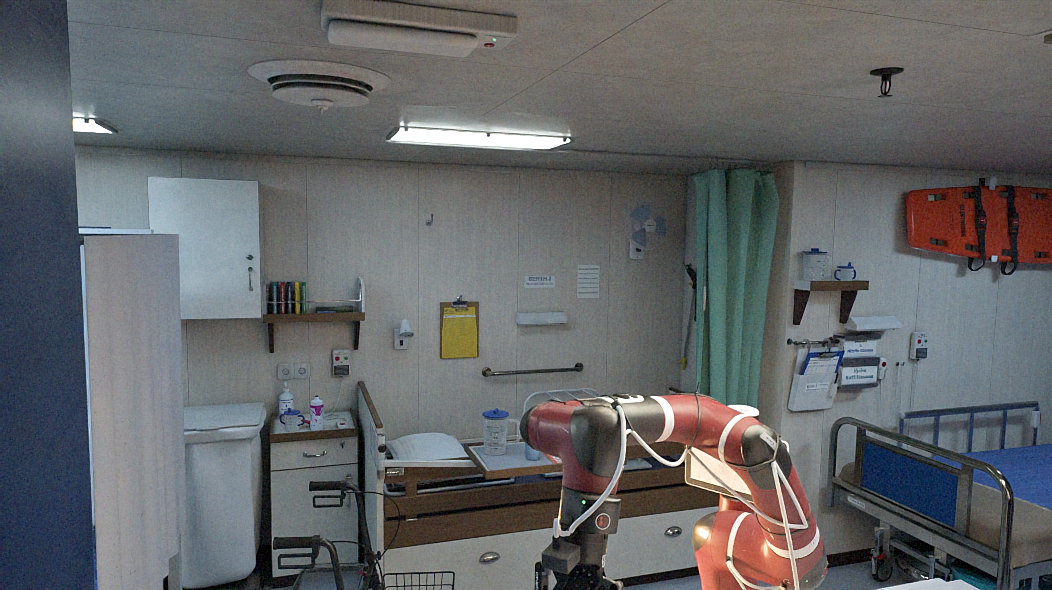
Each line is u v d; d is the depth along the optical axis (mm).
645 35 1349
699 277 3541
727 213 3473
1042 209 3952
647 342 4428
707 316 3536
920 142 2790
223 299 3254
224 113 2343
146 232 2163
